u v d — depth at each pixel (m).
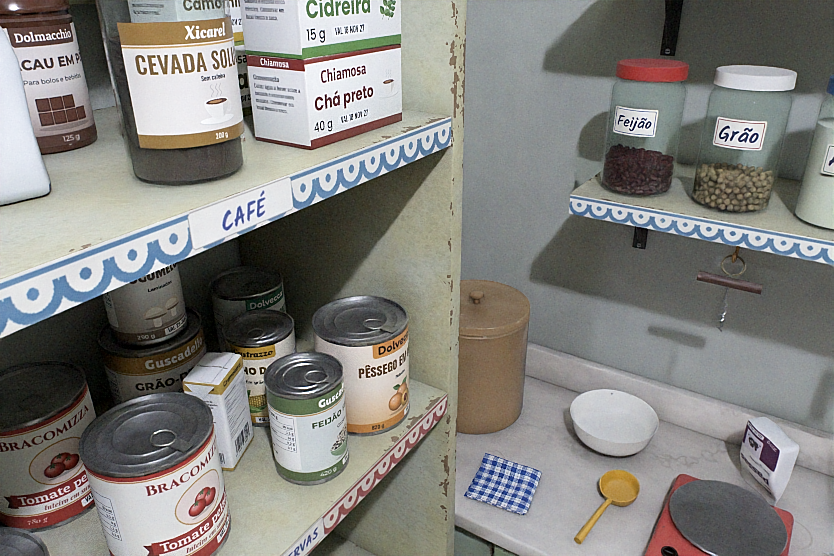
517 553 0.971
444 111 0.626
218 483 0.543
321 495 0.613
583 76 1.081
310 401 0.584
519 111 1.166
